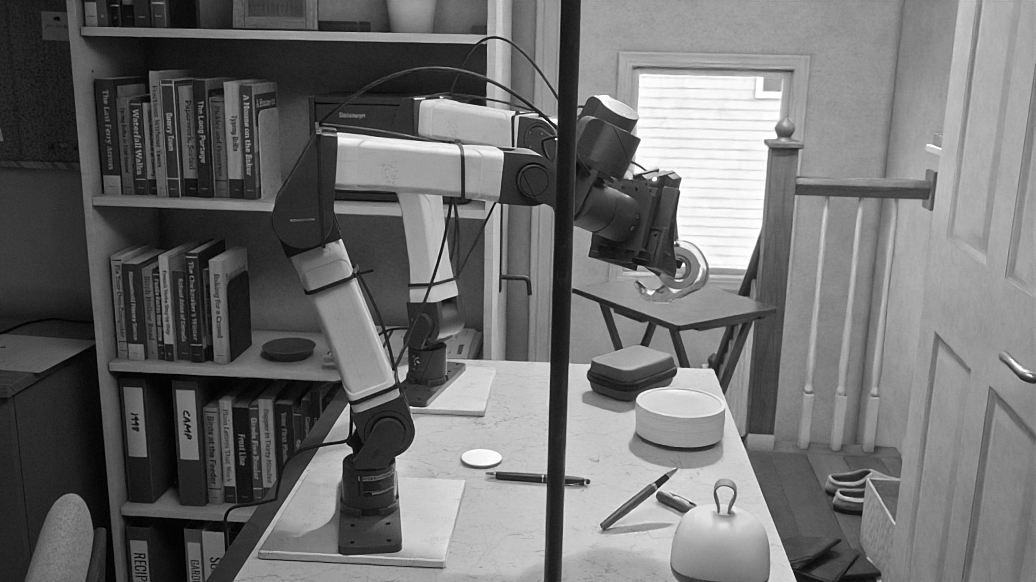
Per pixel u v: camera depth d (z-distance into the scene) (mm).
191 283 2008
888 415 5454
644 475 1343
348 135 1088
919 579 2091
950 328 1964
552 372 946
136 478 2126
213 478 2125
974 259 1846
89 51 1918
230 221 2239
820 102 5654
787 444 3604
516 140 1414
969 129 1914
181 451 2102
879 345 3455
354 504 1167
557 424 955
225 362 2044
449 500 1236
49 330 2249
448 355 2032
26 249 2322
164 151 1945
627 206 1179
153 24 1890
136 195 1978
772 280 3400
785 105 5718
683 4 5591
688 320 2731
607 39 5672
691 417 1405
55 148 2245
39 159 2255
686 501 1269
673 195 1206
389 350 1182
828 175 5747
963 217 1924
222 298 2011
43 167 2253
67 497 883
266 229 2237
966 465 1834
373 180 1079
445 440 1445
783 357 6029
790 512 3085
